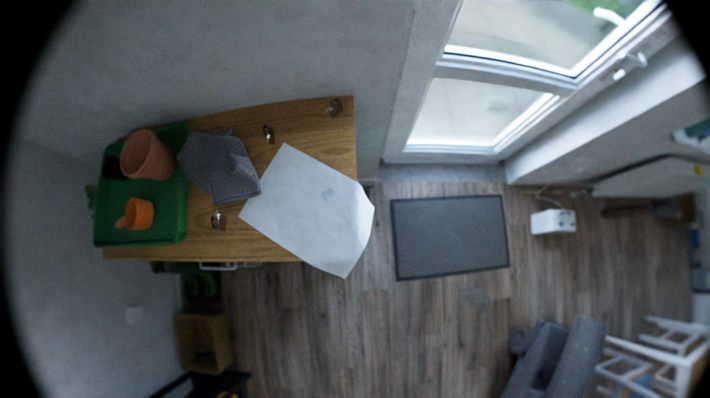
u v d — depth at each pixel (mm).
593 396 1194
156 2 209
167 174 500
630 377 808
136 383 737
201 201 514
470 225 1349
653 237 1368
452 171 1394
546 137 985
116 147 499
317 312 1281
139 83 360
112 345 668
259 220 510
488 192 1382
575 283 1314
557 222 1126
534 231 1311
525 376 1020
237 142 497
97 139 502
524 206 1375
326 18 320
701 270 1225
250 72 426
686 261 1343
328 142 535
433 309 1291
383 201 1364
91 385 510
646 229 1376
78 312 541
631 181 921
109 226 498
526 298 1301
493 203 1368
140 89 378
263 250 502
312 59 418
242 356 1234
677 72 310
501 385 1226
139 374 772
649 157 791
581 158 908
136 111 446
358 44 387
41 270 415
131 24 225
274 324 1266
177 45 303
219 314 1193
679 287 1307
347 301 1292
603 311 1286
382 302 1294
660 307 1283
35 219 404
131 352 763
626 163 916
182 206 489
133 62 300
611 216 1315
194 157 516
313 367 1238
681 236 1377
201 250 499
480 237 1340
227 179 493
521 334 1181
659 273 1325
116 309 733
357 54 414
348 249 505
